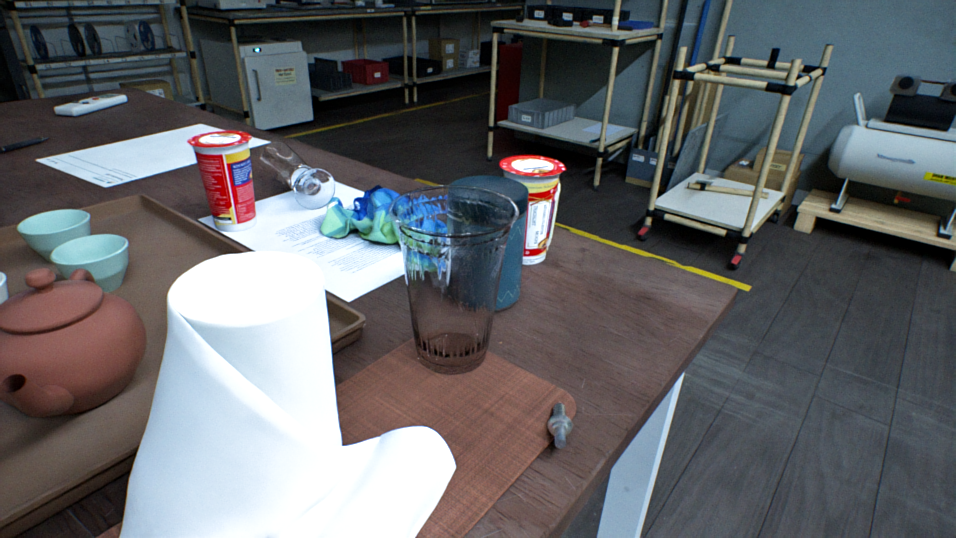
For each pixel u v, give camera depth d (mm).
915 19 2340
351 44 4786
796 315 1931
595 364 474
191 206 747
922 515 1222
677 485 1273
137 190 792
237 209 666
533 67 3570
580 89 3418
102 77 3435
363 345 488
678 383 636
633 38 2726
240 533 299
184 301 265
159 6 3488
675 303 566
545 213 601
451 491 353
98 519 329
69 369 367
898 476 1316
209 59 3690
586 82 3377
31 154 918
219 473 282
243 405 269
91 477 337
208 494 286
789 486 1280
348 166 914
